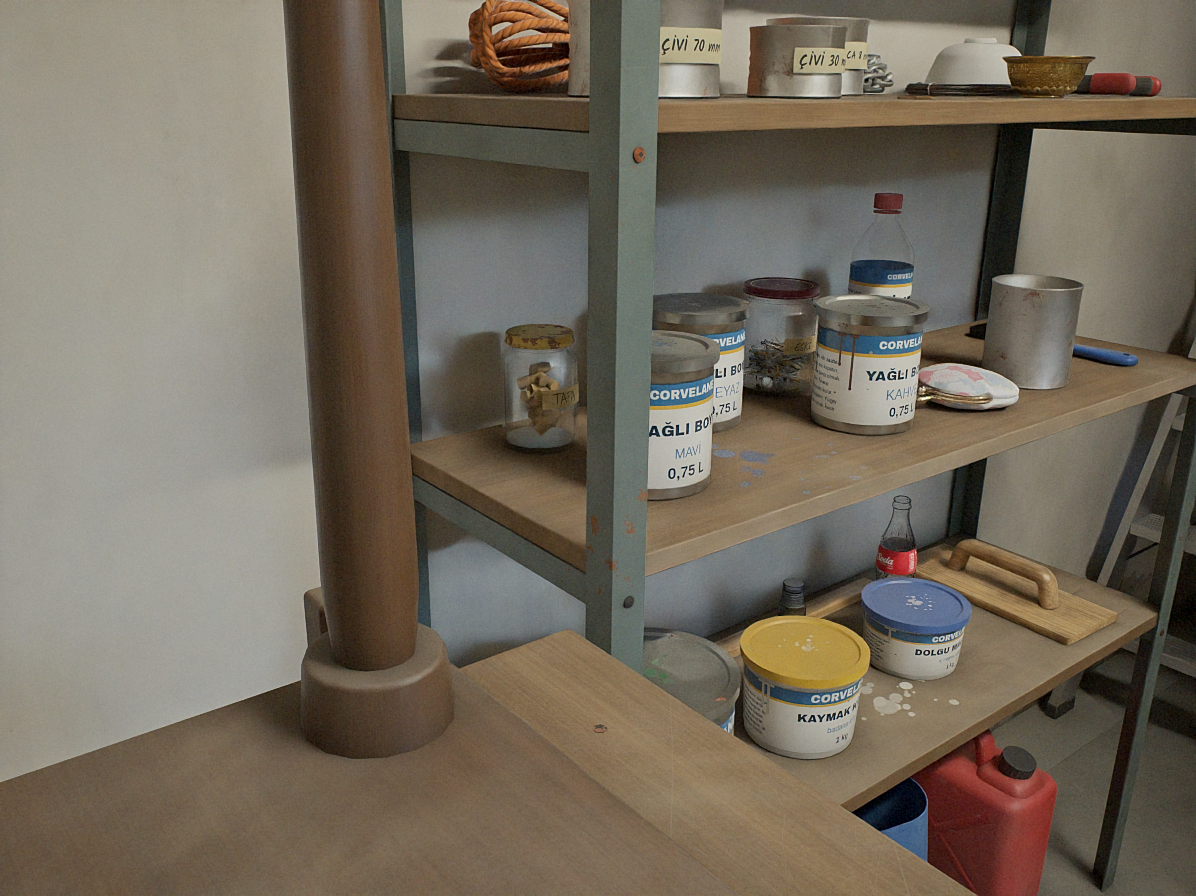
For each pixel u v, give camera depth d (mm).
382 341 402
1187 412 1391
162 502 896
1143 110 1063
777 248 1280
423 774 430
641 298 712
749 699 1149
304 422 957
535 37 871
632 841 393
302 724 458
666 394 856
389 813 407
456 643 1135
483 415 1077
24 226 778
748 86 884
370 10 370
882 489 957
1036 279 1270
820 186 1297
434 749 446
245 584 964
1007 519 1813
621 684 543
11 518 826
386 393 409
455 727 461
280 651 1005
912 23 1322
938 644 1261
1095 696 2112
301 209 387
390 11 896
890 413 1049
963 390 1120
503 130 769
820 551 1501
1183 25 1734
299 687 490
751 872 415
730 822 443
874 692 1255
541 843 392
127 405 857
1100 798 1811
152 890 367
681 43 766
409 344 993
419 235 978
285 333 924
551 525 837
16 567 838
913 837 1375
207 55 824
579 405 1153
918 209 1430
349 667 445
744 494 903
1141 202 1806
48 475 834
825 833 437
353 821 402
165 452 886
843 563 1544
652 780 469
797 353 1163
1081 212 1693
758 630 1186
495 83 907
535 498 890
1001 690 1262
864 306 1068
